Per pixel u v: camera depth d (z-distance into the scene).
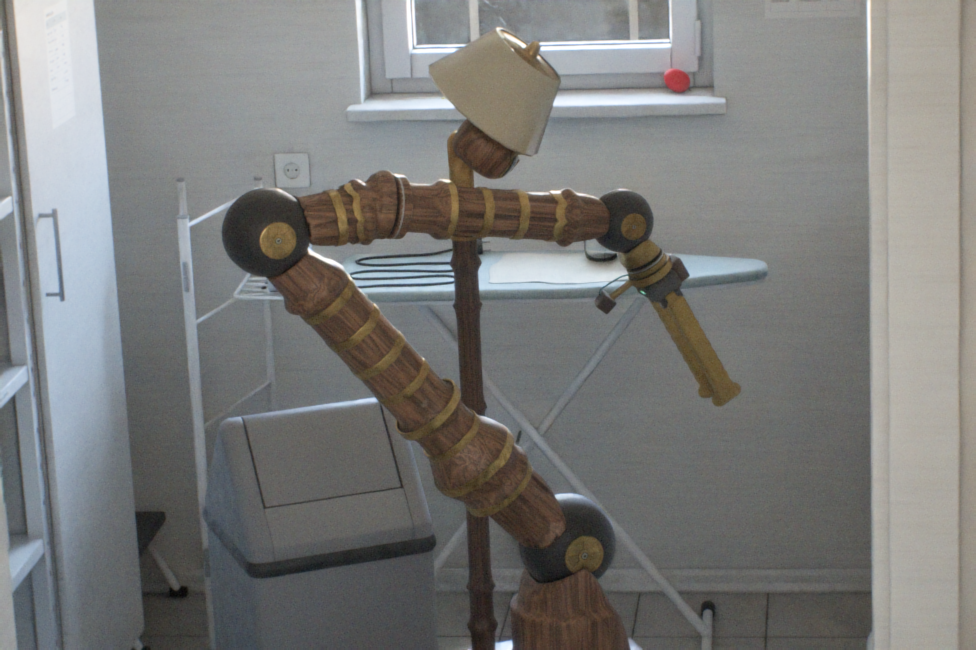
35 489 5.414
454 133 4.167
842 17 6.074
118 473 5.927
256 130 6.287
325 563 4.979
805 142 6.157
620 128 6.194
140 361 6.467
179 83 6.277
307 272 3.906
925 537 2.774
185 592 6.548
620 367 6.344
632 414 6.371
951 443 2.745
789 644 6.113
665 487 6.410
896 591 2.793
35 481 5.410
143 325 6.443
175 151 6.321
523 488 4.098
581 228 4.054
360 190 3.923
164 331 6.441
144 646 6.197
